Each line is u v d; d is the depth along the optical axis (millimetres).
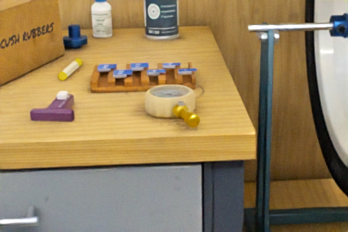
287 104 1386
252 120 1395
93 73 931
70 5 1284
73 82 948
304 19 1321
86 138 741
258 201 1109
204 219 817
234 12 1308
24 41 979
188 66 982
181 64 1030
